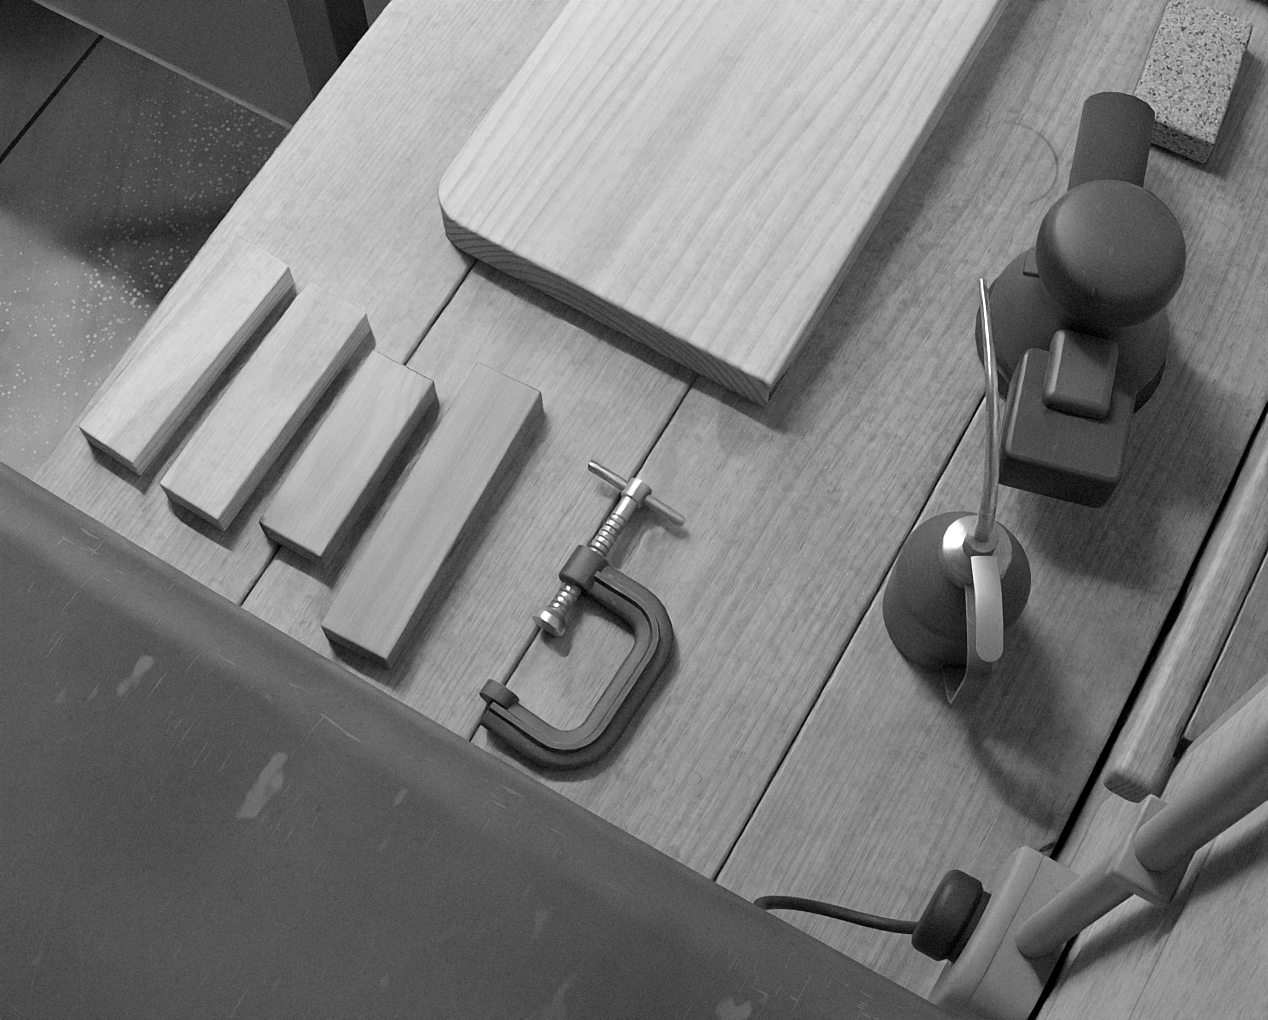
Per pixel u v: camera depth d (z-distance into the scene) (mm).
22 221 2222
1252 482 847
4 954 443
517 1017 438
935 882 1044
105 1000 439
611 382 1164
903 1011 443
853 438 1149
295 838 454
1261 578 827
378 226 1207
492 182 1176
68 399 2131
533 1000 439
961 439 1168
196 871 451
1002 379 1150
